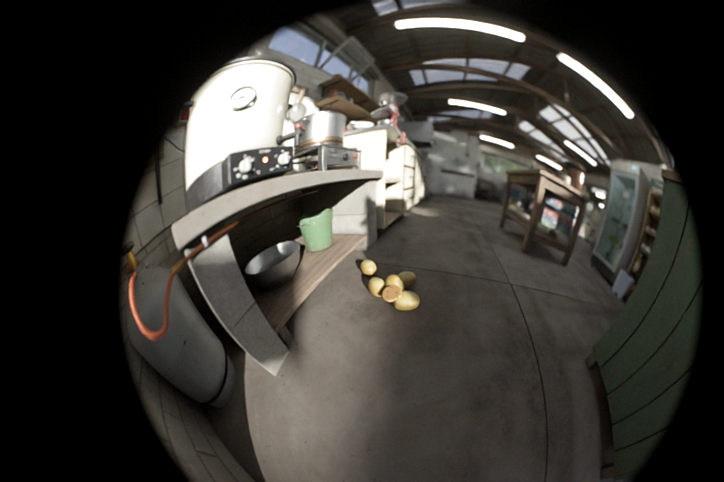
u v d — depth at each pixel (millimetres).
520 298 730
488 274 890
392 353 492
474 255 1076
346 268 870
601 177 1443
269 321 412
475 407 350
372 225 1019
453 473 199
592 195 3118
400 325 584
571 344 474
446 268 909
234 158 92
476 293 746
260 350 306
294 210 937
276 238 843
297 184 314
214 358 194
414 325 587
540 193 884
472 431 293
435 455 247
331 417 306
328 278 791
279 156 207
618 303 720
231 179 114
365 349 496
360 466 208
